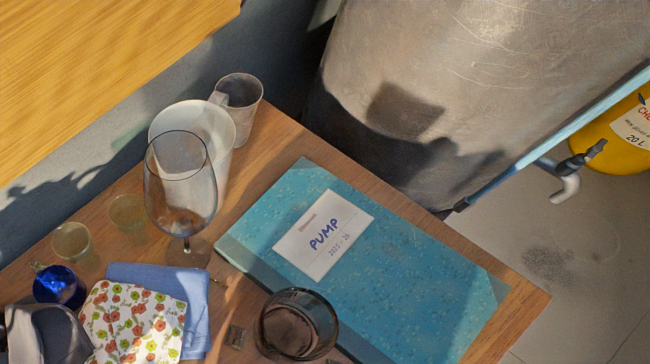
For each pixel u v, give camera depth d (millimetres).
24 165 430
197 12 445
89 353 424
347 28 514
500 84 404
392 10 426
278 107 836
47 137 424
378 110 519
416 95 464
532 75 384
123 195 555
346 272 456
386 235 468
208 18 465
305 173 514
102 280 478
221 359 452
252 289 480
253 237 486
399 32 430
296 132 565
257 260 473
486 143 482
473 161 518
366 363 415
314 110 668
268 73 693
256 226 491
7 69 335
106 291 466
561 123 449
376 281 448
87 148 499
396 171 582
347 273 455
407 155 545
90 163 526
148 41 425
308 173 513
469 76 411
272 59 667
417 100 468
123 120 509
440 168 543
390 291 442
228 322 468
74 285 503
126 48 411
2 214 478
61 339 452
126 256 517
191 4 430
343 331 430
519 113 430
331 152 545
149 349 451
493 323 435
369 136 561
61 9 330
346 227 478
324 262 463
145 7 389
